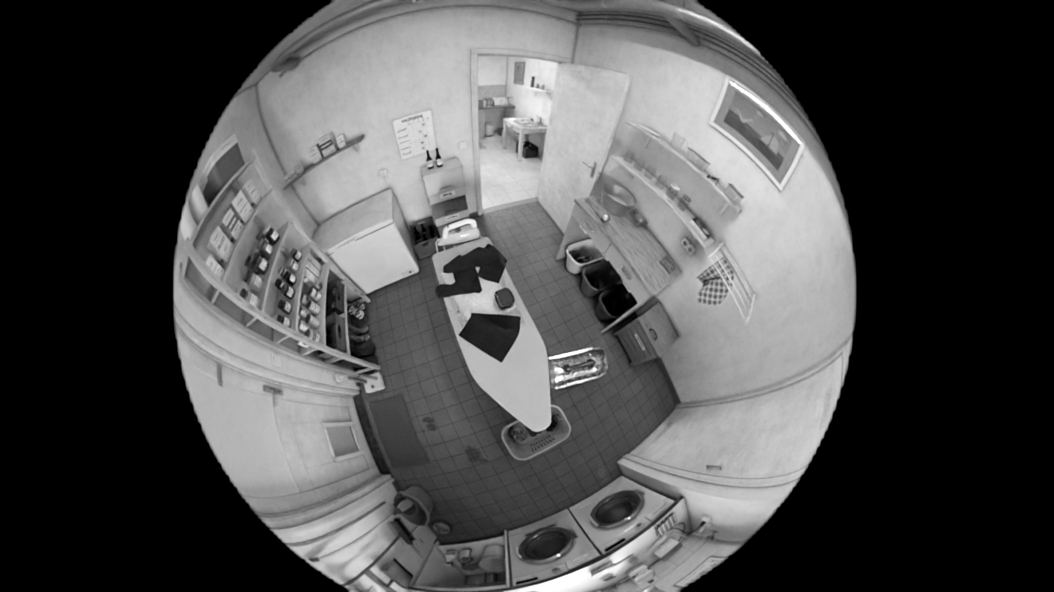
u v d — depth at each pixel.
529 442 1.382
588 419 1.496
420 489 1.026
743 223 0.606
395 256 1.716
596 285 2.090
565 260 2.304
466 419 1.460
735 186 0.560
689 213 0.978
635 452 1.232
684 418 1.178
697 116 0.530
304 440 0.514
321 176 1.043
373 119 0.954
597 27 0.476
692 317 1.244
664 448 0.996
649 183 1.074
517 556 0.494
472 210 2.470
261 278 0.470
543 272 2.204
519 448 1.295
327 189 1.190
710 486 0.292
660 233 1.344
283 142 0.477
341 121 0.775
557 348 1.816
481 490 1.123
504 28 0.592
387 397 1.457
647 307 1.765
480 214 2.576
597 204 1.514
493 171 3.193
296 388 0.694
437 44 0.594
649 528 0.340
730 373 0.861
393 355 1.661
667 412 1.473
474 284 1.059
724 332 0.931
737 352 0.804
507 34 0.661
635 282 1.264
